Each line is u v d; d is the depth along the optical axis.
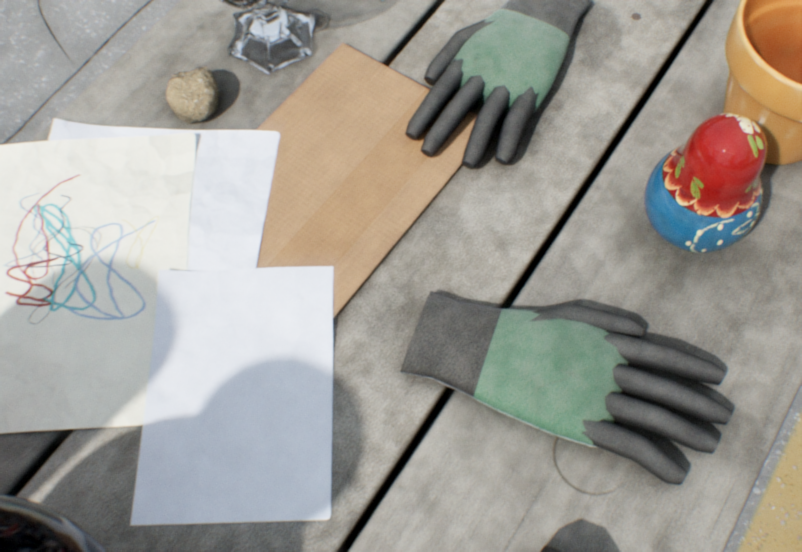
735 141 0.625
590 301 0.716
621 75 0.835
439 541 0.625
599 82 0.831
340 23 0.875
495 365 0.665
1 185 0.785
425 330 0.687
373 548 0.623
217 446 0.662
